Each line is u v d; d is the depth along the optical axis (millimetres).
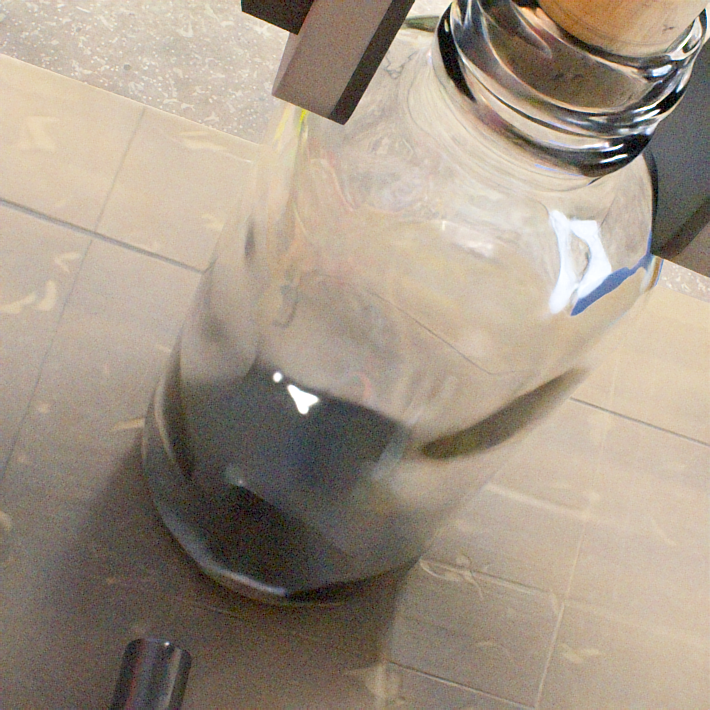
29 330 186
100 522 176
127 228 199
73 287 192
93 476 179
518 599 189
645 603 195
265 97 1418
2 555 170
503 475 198
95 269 194
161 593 174
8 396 181
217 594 176
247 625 176
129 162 205
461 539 191
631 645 191
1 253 191
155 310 194
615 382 213
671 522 203
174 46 1413
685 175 128
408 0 110
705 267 128
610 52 108
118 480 180
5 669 164
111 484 179
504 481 198
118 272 195
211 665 172
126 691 156
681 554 201
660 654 192
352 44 115
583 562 195
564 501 199
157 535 178
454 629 184
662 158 135
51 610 169
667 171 132
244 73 1425
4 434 178
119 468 181
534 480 199
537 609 189
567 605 191
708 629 196
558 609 190
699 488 208
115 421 184
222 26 1446
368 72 116
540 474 200
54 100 206
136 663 157
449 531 191
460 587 187
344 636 179
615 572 196
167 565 176
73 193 199
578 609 191
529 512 197
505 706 181
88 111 207
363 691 176
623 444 207
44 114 204
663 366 217
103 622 170
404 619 183
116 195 201
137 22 1414
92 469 179
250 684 172
